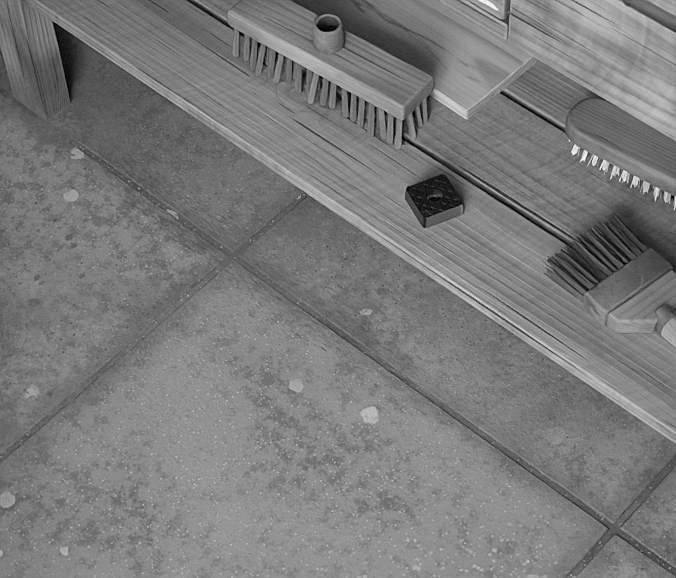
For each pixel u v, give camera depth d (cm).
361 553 198.0
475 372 212.1
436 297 218.9
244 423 208.6
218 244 225.0
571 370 185.3
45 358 214.9
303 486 203.4
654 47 141.0
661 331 184.3
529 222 195.6
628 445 205.5
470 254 193.2
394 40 210.3
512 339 214.9
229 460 205.7
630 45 142.9
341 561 197.5
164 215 227.8
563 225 195.2
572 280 187.3
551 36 149.4
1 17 226.1
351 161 201.5
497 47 209.2
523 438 206.5
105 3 217.7
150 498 202.9
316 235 225.2
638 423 207.3
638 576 195.6
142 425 208.8
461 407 209.2
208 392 211.4
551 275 190.3
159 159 233.4
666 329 183.7
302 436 207.4
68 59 244.7
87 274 222.4
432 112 205.7
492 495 202.0
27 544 199.7
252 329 216.7
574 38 147.4
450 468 204.3
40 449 207.2
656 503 200.9
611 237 190.6
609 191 198.0
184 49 212.7
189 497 202.9
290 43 202.4
